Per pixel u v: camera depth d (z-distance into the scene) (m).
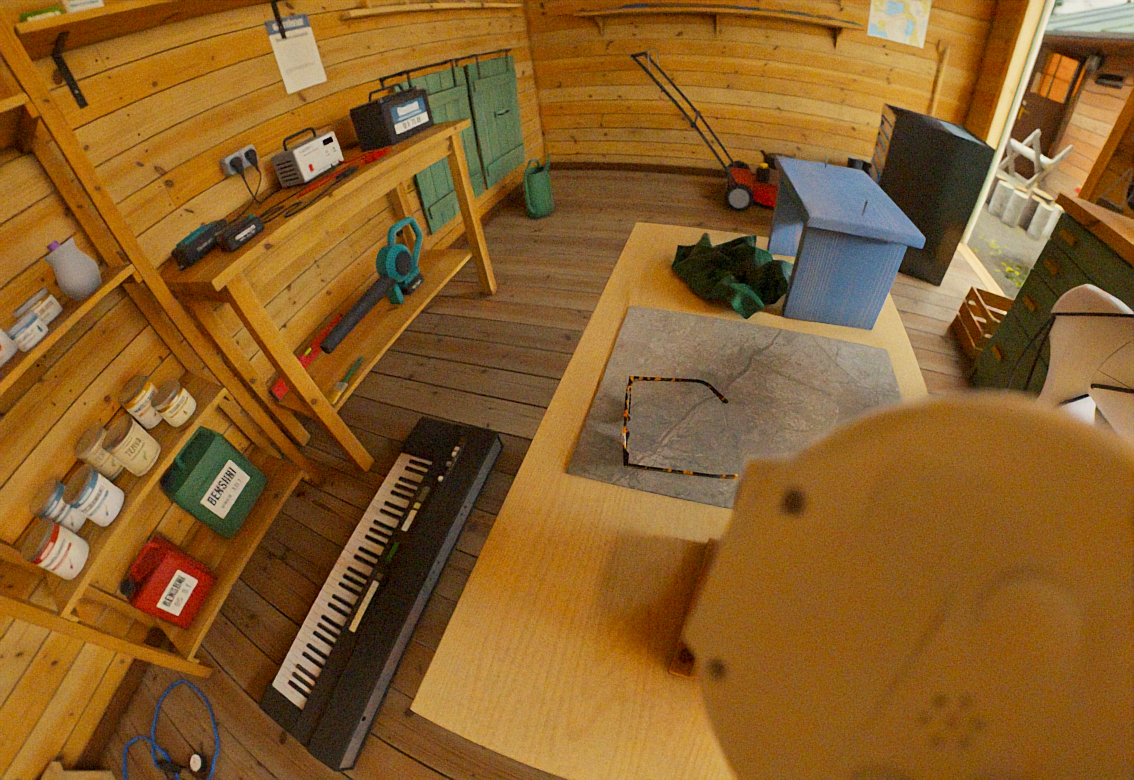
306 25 1.001
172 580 0.775
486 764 0.714
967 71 1.527
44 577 0.517
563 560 0.426
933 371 1.362
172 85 0.677
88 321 0.651
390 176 1.177
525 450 1.335
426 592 0.991
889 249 0.506
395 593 0.938
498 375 1.590
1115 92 1.810
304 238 0.934
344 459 1.376
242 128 0.958
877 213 0.500
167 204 0.804
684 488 0.467
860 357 0.577
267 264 0.843
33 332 0.413
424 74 1.688
